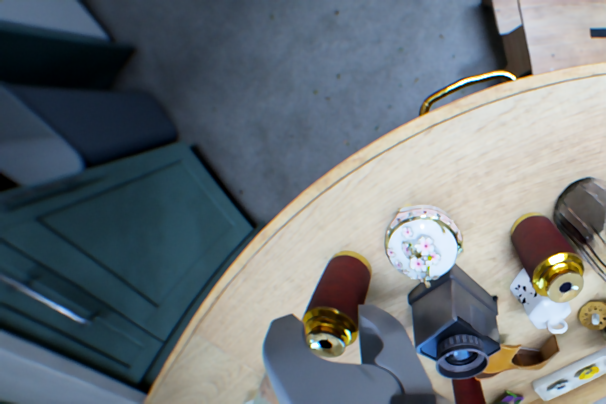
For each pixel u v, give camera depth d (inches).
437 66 23.87
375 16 14.85
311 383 2.90
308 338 5.21
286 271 6.70
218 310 5.37
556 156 8.65
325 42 13.90
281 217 5.45
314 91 17.72
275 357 2.81
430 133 6.40
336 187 6.03
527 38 14.06
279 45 10.32
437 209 7.24
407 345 4.85
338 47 15.41
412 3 15.69
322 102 19.46
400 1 14.78
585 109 7.64
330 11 11.19
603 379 24.12
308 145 22.22
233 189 17.86
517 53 18.85
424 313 9.04
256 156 17.86
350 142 25.58
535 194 9.51
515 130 7.42
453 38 21.73
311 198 5.75
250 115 13.70
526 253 8.67
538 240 8.53
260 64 10.28
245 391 8.55
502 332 14.79
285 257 6.37
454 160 7.35
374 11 14.25
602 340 20.51
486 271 11.25
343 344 5.94
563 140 8.28
